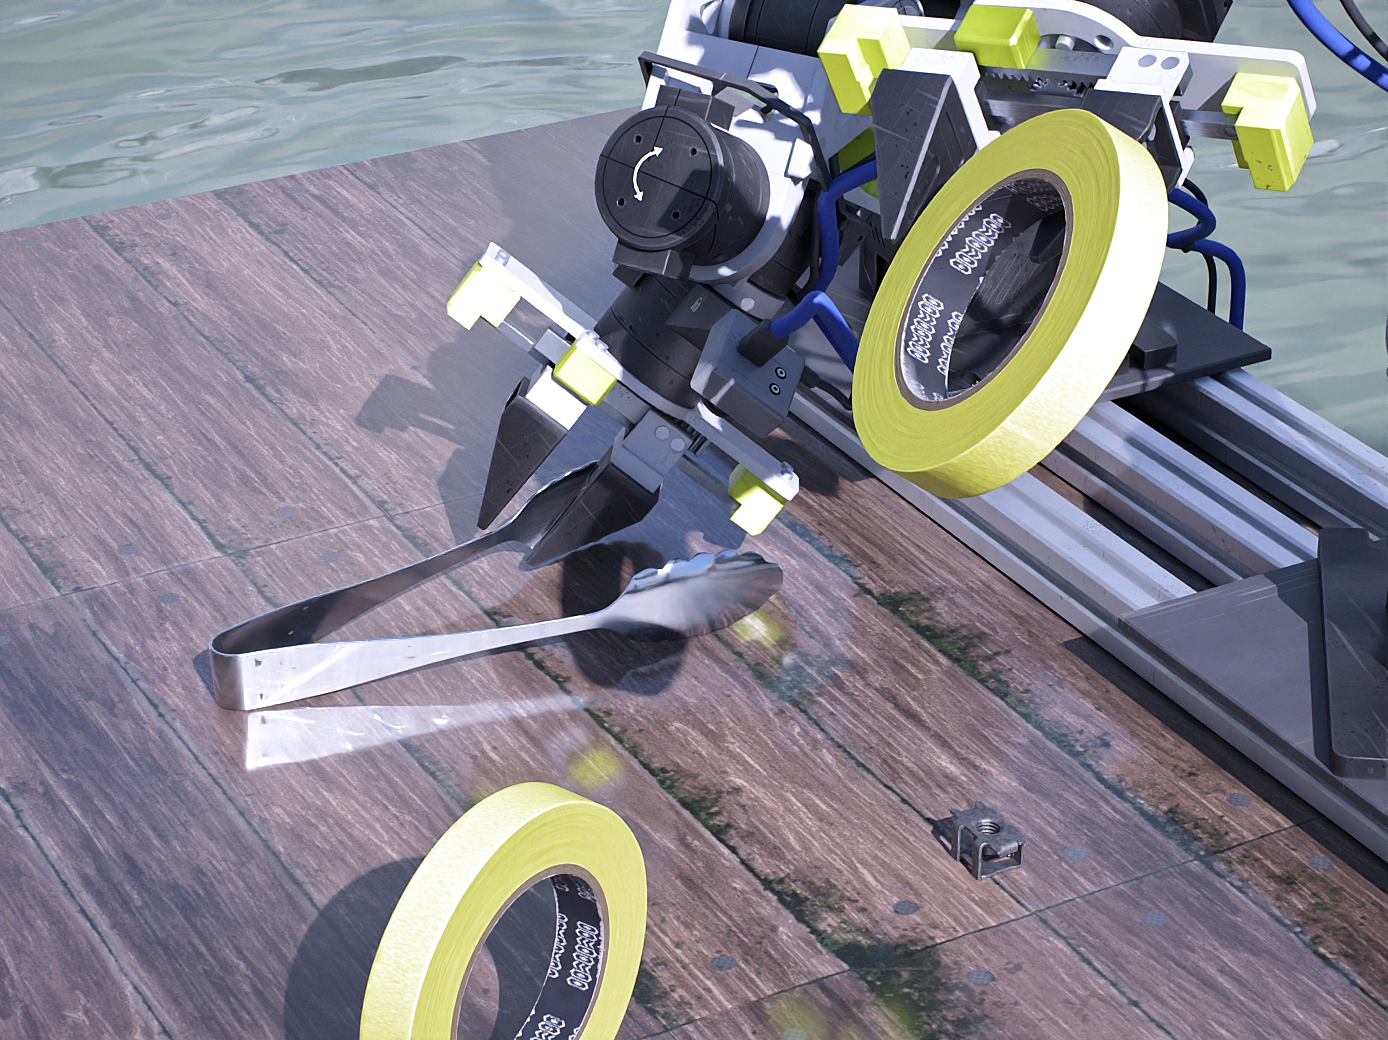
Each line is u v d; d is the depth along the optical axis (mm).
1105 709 1366
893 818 1296
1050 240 1084
